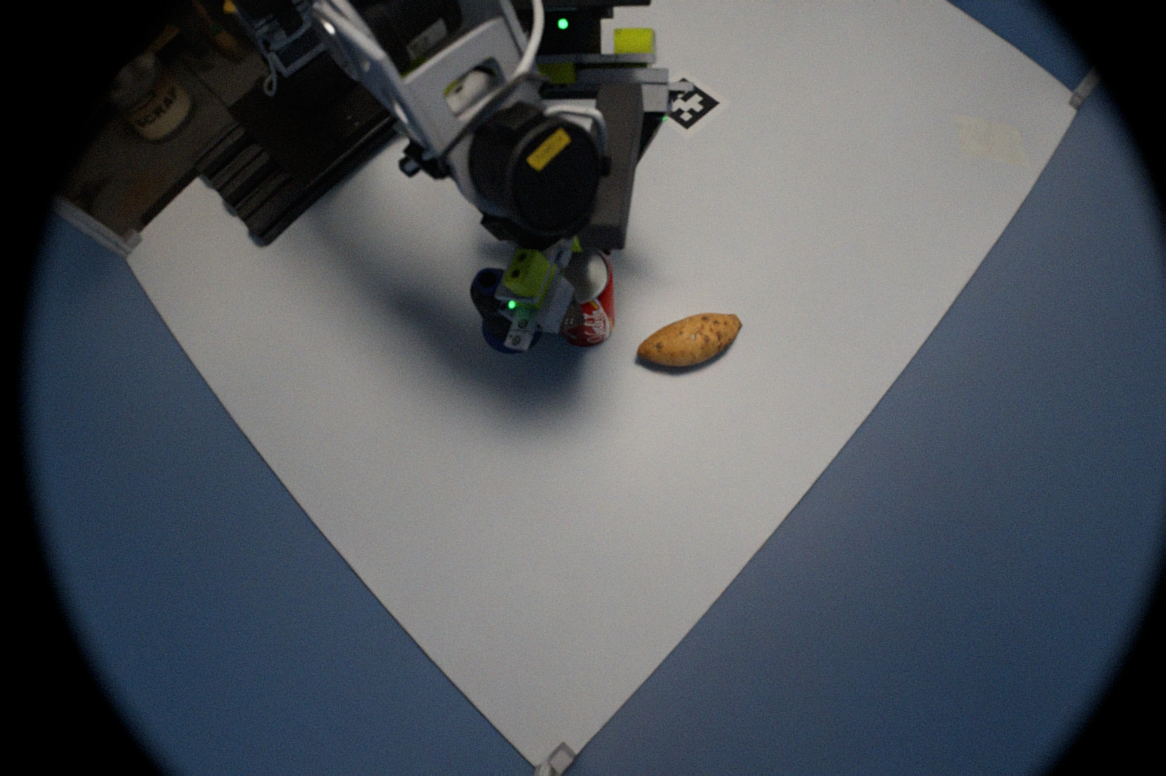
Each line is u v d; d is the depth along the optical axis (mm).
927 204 610
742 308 582
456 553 523
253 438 563
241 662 291
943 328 529
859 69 671
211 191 661
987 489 223
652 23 705
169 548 316
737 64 678
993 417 271
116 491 310
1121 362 188
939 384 404
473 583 514
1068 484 171
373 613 482
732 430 545
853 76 668
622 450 544
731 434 544
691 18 705
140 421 400
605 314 509
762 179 626
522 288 371
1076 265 306
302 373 582
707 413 551
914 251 593
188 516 362
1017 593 156
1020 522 183
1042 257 386
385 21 238
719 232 608
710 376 562
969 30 693
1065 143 593
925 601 202
